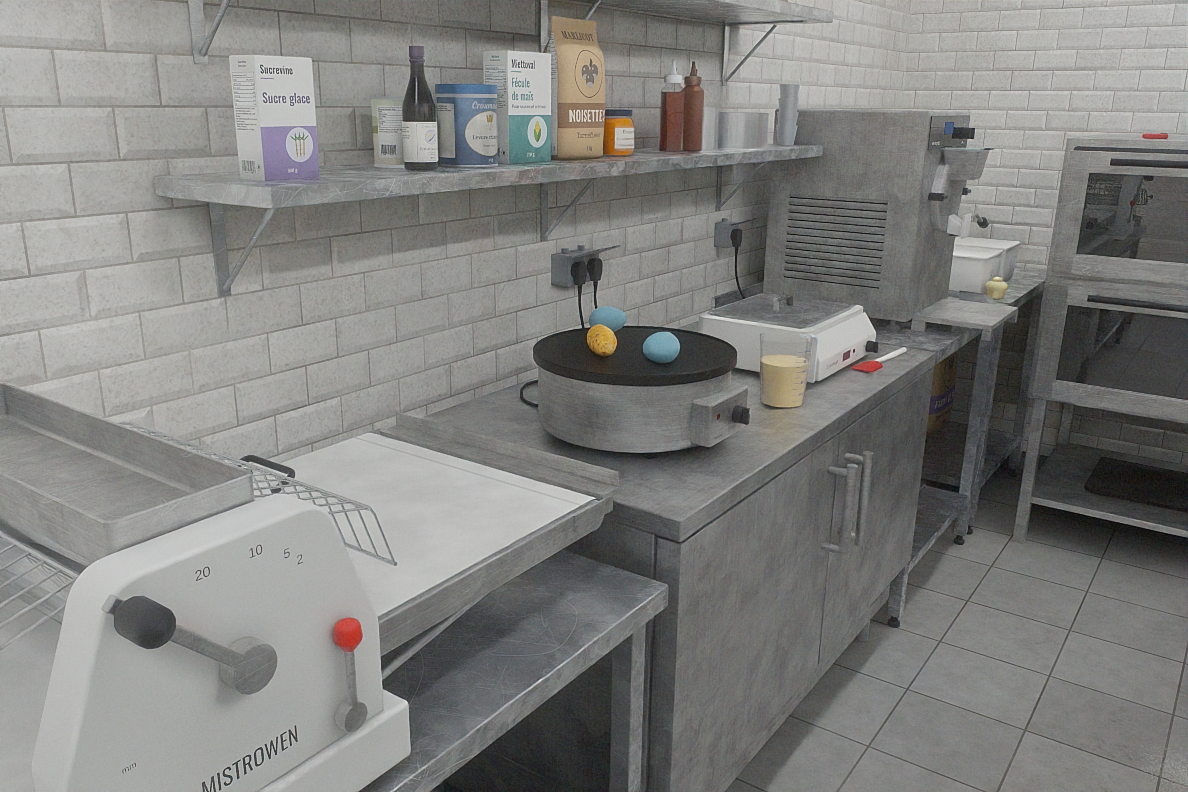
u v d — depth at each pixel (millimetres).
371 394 1886
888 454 2387
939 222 2792
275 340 1677
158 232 1465
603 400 1731
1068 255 3116
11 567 1077
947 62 3931
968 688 2606
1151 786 2236
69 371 1392
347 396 1836
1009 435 4006
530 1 2055
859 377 2330
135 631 720
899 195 2707
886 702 2542
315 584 946
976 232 4021
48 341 1360
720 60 2758
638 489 1641
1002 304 3209
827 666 2461
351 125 1727
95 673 770
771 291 3006
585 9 2213
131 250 1435
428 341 1989
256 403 1668
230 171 1546
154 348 1494
